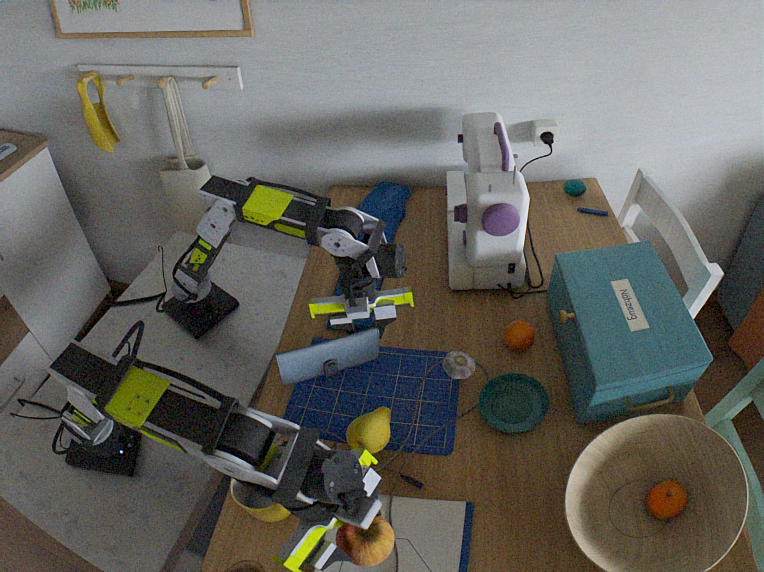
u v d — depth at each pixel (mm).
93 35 1267
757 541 216
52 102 1391
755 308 942
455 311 813
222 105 1282
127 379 371
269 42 1208
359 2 1147
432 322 792
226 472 295
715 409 480
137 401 344
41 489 383
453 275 847
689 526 259
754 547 213
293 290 971
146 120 1340
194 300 831
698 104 1096
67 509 362
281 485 271
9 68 1388
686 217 1195
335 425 573
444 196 1204
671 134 1130
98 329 804
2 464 401
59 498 378
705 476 318
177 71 1251
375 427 521
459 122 1198
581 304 640
